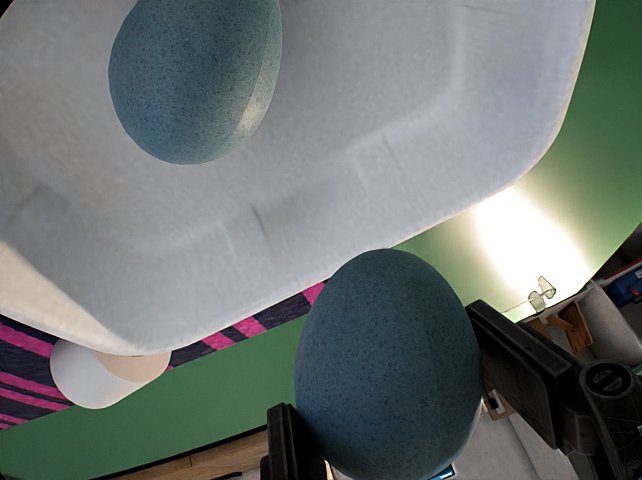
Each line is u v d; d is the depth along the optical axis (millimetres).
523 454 1278
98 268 185
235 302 216
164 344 212
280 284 215
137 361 237
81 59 125
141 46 94
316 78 172
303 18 146
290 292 215
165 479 953
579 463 1185
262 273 216
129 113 106
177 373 419
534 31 147
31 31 108
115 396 235
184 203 202
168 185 188
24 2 94
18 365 287
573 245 534
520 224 401
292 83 169
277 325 391
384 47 171
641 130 326
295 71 165
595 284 1251
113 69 102
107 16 117
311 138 200
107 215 187
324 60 166
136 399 447
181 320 216
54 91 129
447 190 211
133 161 169
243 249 217
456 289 502
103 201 180
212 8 94
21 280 142
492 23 159
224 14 96
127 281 203
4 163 136
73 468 673
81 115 142
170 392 463
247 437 909
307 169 216
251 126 124
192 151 118
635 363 1137
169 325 214
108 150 159
